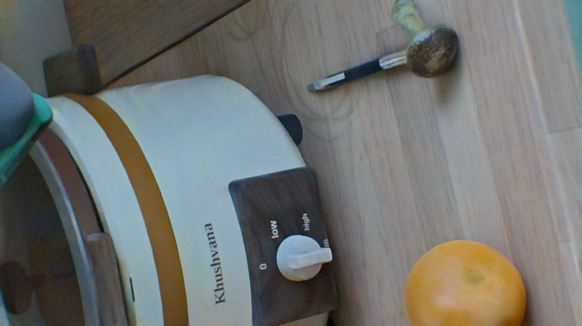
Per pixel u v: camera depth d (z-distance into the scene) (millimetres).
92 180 762
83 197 756
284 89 875
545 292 673
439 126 730
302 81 853
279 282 793
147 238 756
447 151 727
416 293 669
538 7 663
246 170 806
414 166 758
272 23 874
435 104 730
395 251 791
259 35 892
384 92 772
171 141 798
